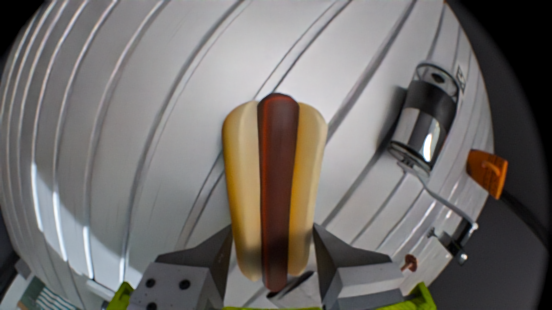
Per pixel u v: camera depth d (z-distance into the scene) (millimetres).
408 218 188
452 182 166
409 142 95
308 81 101
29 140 66
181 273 80
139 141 110
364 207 167
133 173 122
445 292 327
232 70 93
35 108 52
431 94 65
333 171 142
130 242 159
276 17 70
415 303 57
